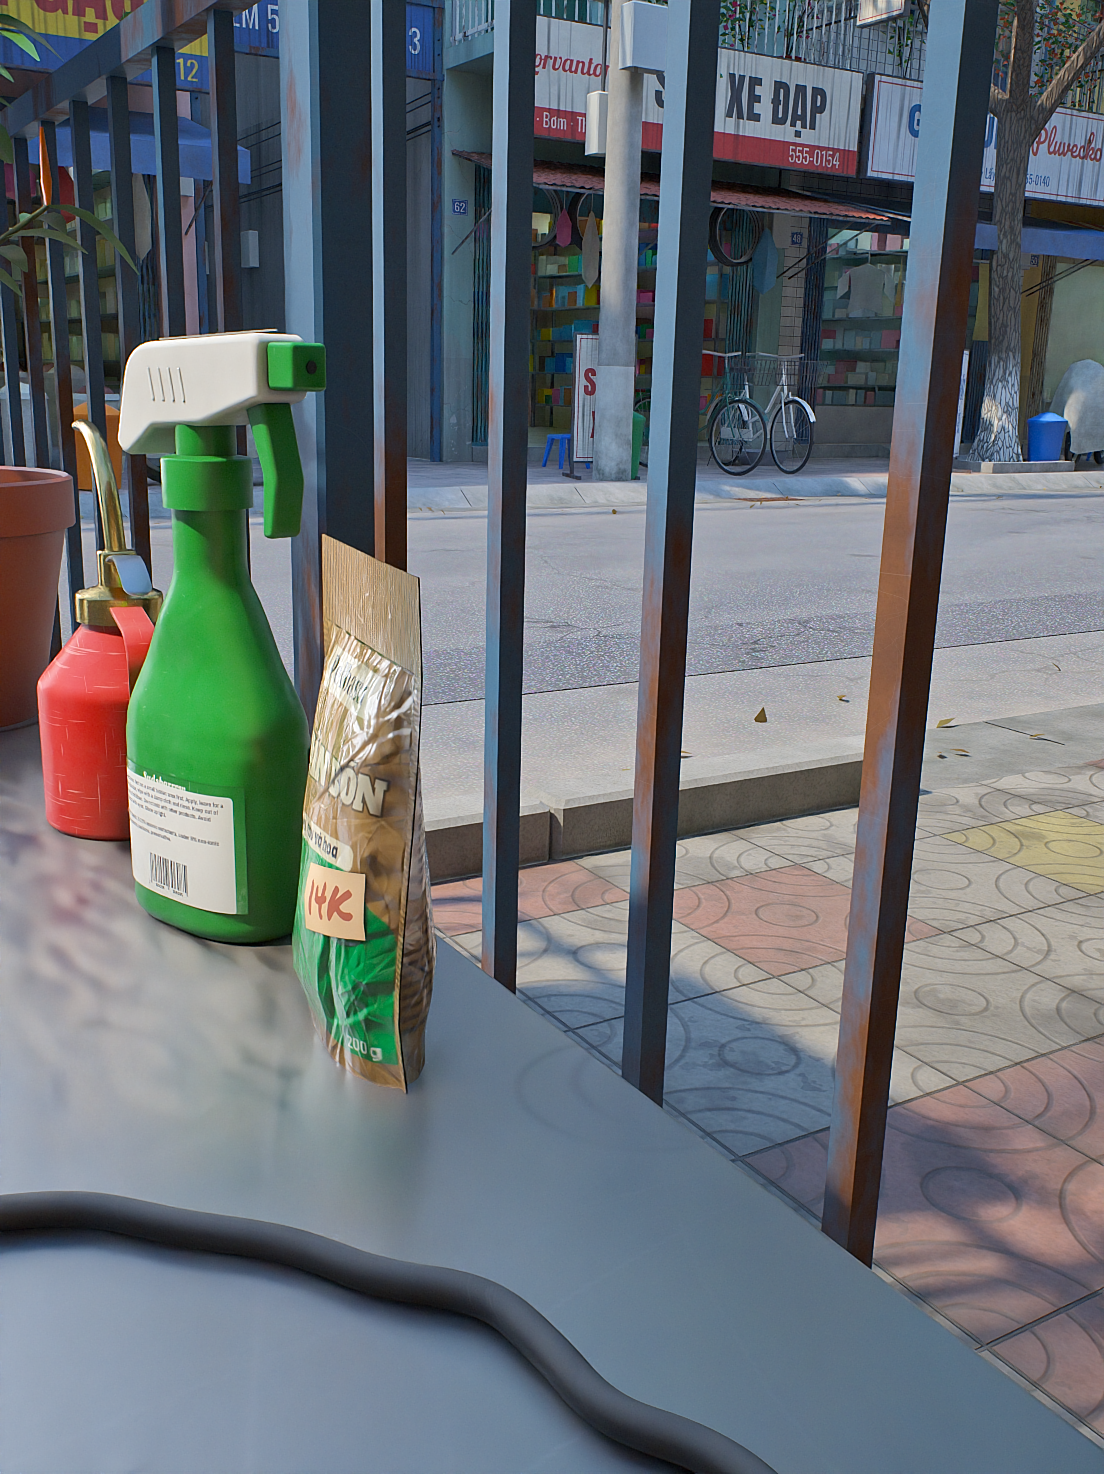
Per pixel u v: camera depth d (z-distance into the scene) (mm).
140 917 549
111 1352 308
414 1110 411
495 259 646
